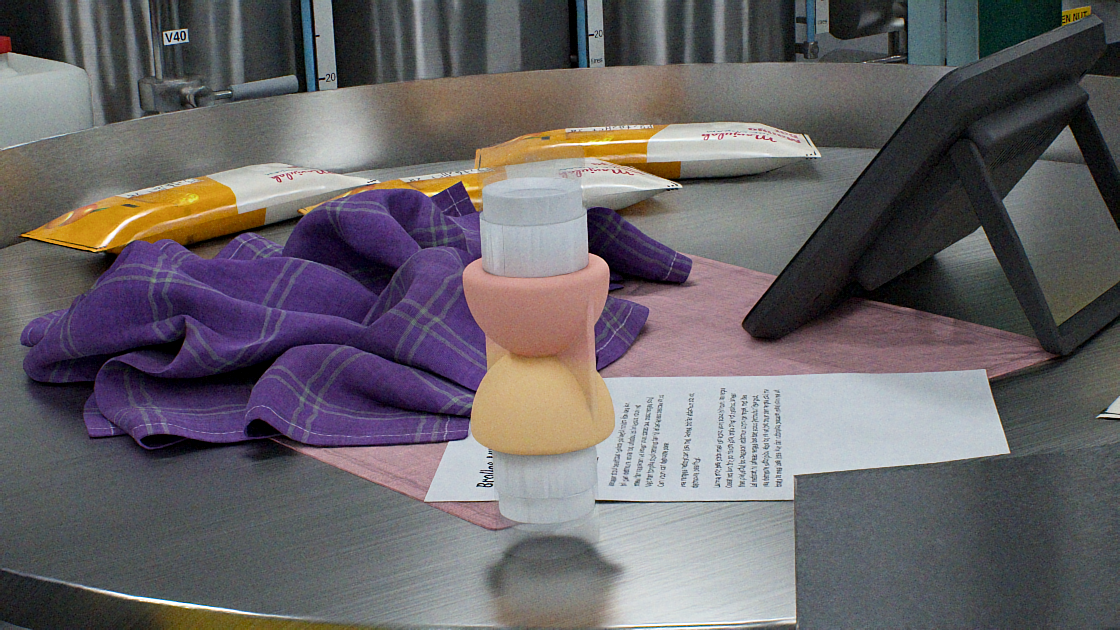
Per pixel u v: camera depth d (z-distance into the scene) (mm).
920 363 958
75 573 768
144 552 785
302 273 1022
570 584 740
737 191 1307
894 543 687
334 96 1404
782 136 1358
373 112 1417
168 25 2806
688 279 1112
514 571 753
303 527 802
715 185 1325
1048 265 1112
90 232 1193
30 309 1115
